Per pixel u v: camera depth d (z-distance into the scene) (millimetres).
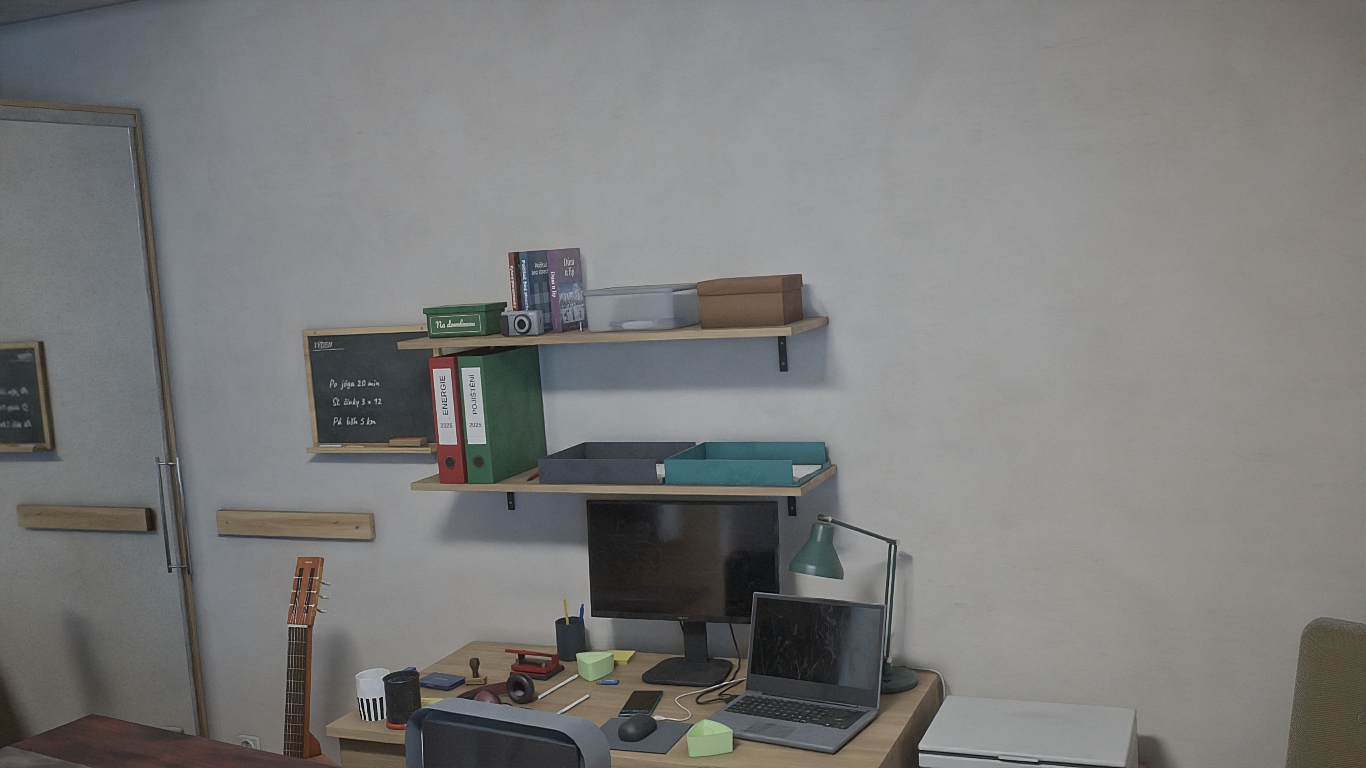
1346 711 2579
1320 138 2696
